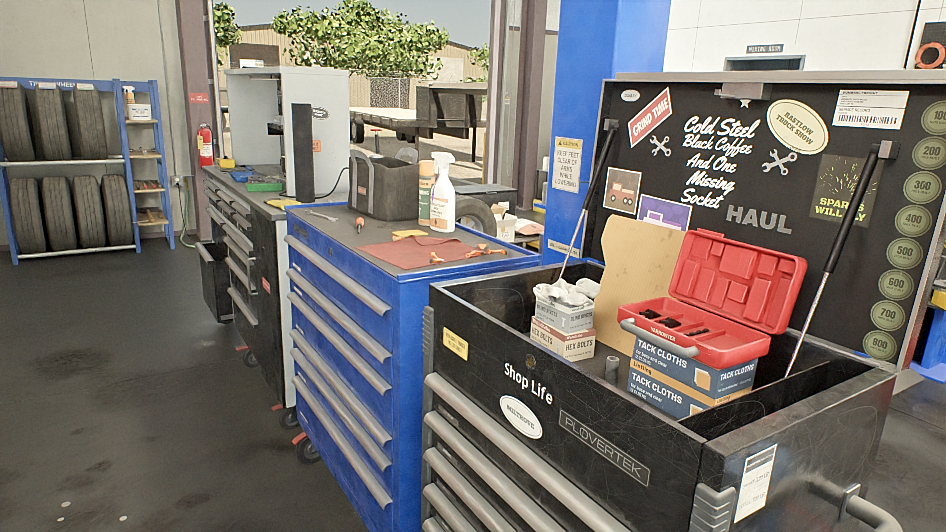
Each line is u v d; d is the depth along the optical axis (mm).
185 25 5739
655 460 843
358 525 2279
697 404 1104
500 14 7903
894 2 5281
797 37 6020
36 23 5369
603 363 1372
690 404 1117
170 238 5882
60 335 3856
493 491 1233
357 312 1836
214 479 2513
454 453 1360
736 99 1241
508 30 7889
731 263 1176
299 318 2404
